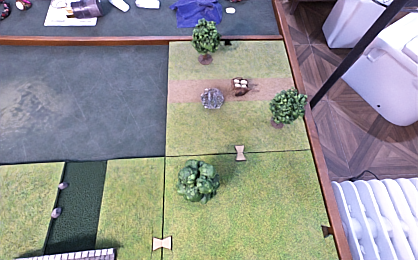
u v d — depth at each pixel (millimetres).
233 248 386
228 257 380
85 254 344
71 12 612
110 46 584
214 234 393
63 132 479
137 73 552
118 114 503
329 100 1459
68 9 593
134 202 409
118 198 410
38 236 380
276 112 432
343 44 1594
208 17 643
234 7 671
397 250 584
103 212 399
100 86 531
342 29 1479
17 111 494
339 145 1328
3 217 390
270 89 528
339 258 393
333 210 419
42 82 528
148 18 633
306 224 408
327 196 429
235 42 585
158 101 522
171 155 449
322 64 1584
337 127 1378
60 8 628
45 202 402
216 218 404
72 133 479
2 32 583
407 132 1389
